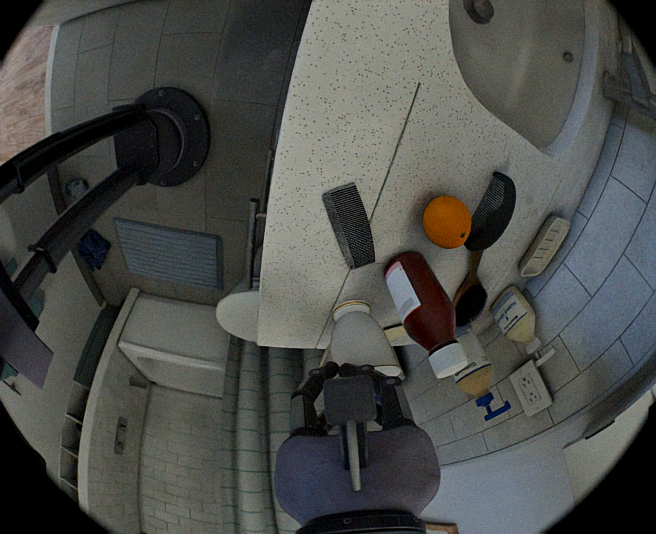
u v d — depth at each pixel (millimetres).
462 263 289
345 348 238
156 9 478
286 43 719
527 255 296
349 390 69
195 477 887
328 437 97
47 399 411
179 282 1365
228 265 1345
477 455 322
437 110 169
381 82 153
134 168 752
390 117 171
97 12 333
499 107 297
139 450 846
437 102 164
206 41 649
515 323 313
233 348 1256
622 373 98
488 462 285
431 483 61
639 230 126
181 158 857
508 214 188
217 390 1545
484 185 219
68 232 395
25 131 476
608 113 150
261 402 1064
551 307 302
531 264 319
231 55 712
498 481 222
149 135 706
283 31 685
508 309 335
